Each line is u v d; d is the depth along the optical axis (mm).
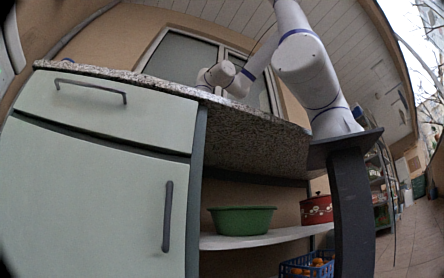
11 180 95
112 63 885
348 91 2702
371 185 1947
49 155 185
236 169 908
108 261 176
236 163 824
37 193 141
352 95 2782
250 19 1720
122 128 294
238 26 1825
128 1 1271
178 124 360
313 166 507
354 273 224
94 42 865
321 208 726
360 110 2179
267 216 540
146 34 1154
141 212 249
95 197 216
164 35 1351
